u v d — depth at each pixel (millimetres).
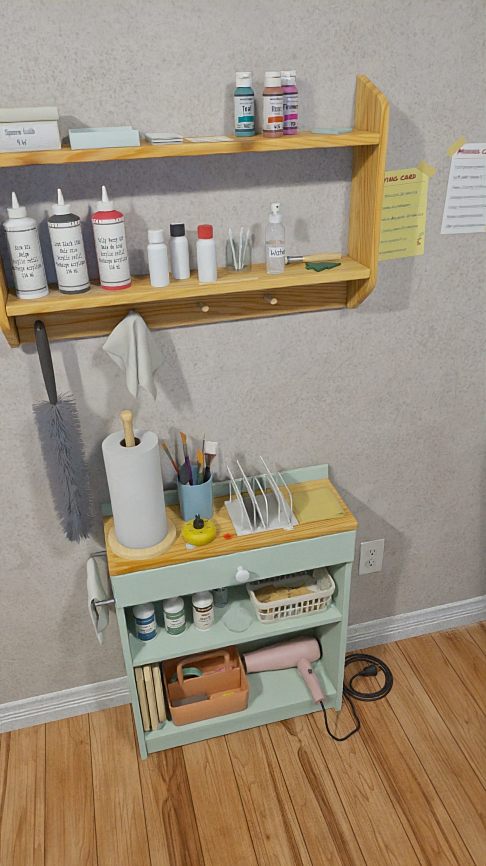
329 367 1474
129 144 1054
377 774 1616
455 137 1293
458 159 1315
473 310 1500
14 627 1602
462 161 1320
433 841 1475
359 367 1495
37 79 1067
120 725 1756
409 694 1817
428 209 1352
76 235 1120
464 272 1446
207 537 1372
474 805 1543
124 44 1075
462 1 1176
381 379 1527
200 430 1467
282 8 1108
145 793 1590
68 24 1042
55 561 1538
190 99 1139
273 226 1197
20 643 1631
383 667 1895
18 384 1308
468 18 1192
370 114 1160
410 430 1623
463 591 1977
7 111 999
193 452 1491
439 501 1767
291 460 1573
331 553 1460
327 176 1265
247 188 1237
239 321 1364
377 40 1171
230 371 1415
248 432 1503
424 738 1698
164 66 1105
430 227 1373
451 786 1585
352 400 1534
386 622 1942
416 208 1343
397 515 1752
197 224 1246
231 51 1120
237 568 1407
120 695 1793
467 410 1639
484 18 1199
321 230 1315
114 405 1384
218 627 1576
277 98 1084
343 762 1646
